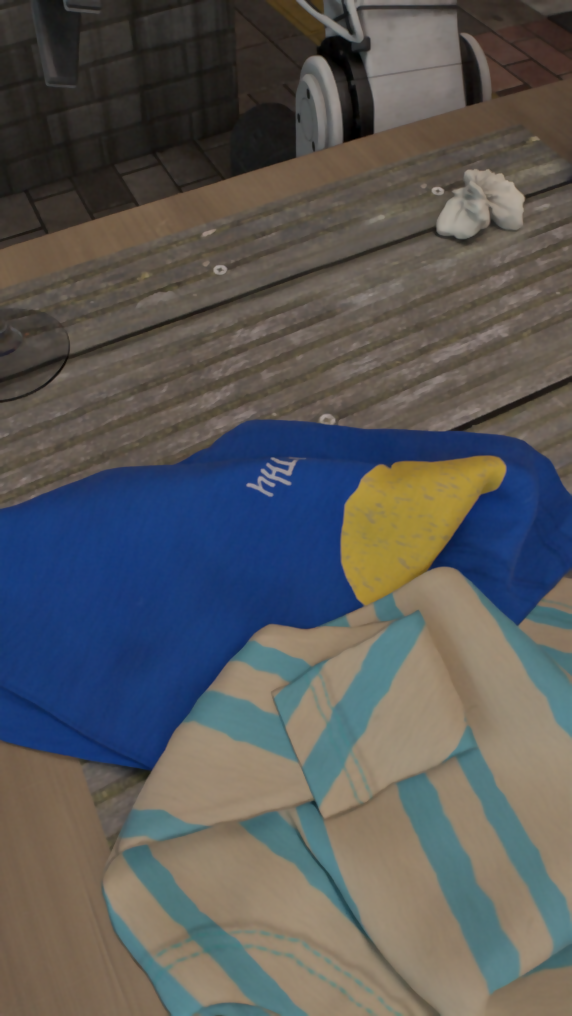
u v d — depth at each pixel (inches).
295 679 10.04
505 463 10.94
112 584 11.16
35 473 13.00
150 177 70.23
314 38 86.08
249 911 8.95
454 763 9.82
